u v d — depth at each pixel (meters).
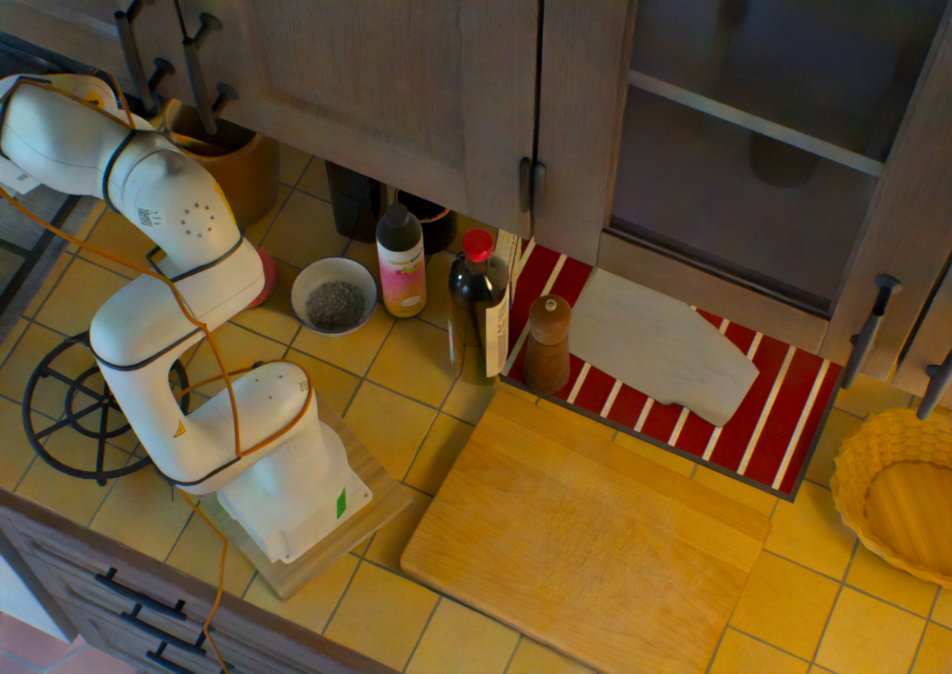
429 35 1.223
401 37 1.235
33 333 1.994
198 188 1.430
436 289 2.019
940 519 1.872
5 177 1.673
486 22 1.169
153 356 1.463
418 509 1.887
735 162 1.426
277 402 1.632
